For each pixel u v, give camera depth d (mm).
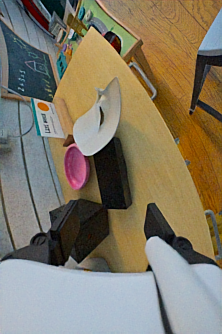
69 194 392
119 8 833
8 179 300
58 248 61
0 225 235
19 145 367
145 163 196
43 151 442
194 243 151
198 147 678
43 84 577
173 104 746
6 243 230
